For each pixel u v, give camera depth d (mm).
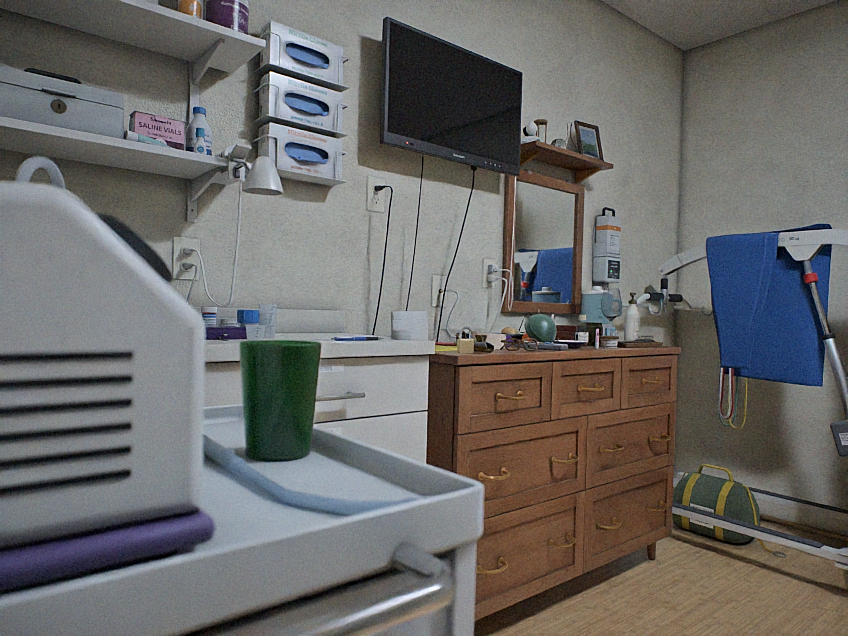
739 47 3004
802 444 2764
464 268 2231
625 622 1876
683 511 2497
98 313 288
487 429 1658
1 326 264
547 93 2508
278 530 364
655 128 3063
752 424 2936
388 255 2005
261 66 1644
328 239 1856
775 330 2518
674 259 2815
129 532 300
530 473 1793
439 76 1982
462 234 2220
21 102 1170
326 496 432
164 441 310
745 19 2872
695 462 3155
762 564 2348
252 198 1695
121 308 295
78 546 284
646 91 2998
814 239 2368
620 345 2163
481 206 2279
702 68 3150
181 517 321
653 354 2201
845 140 2646
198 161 1375
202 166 1423
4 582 264
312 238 1821
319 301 1842
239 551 295
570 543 1851
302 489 447
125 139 1302
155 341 305
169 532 309
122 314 295
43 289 274
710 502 2594
